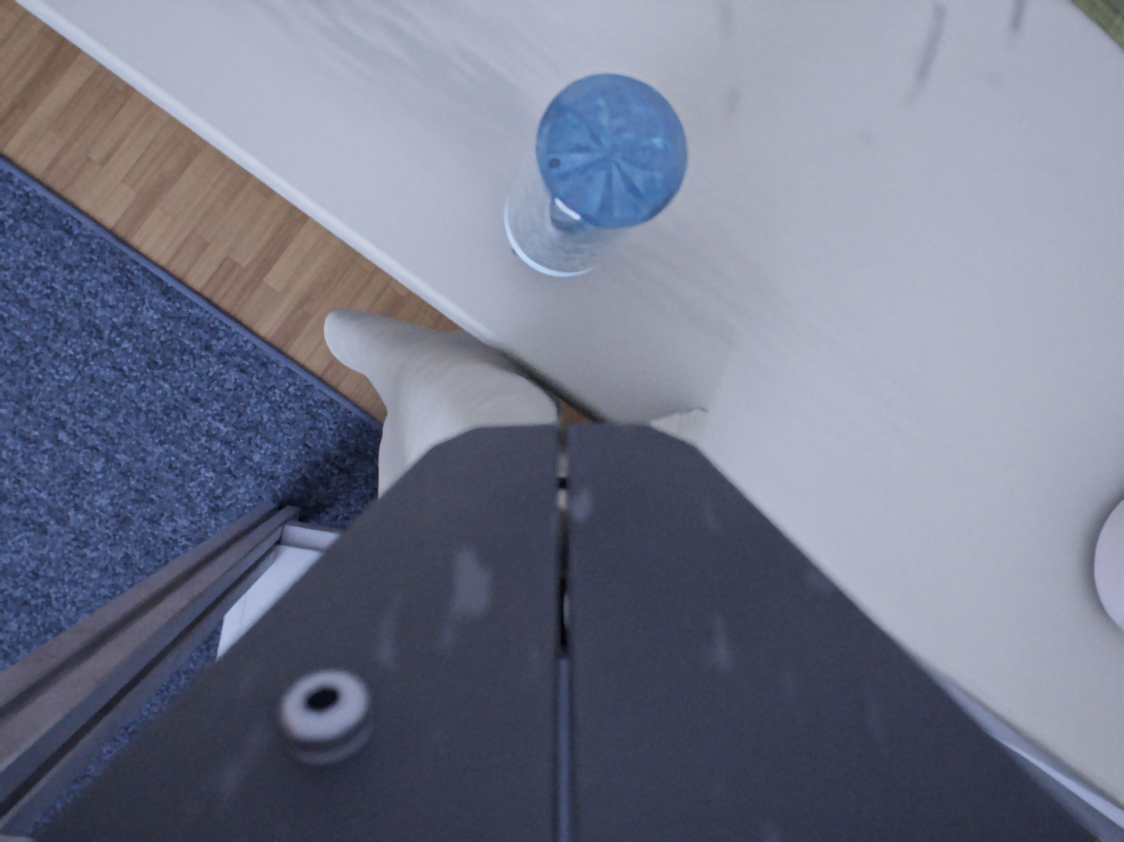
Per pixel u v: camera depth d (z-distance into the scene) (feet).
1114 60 0.981
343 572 0.259
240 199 3.160
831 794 0.188
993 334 0.962
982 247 0.958
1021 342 0.968
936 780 0.192
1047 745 0.992
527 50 0.870
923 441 0.951
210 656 3.162
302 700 0.201
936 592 0.958
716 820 0.182
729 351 0.912
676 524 0.281
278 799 0.187
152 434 3.113
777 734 0.203
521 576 0.256
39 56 3.037
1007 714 0.981
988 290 0.960
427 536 0.275
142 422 3.106
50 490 3.060
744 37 0.907
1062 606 0.984
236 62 0.824
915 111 0.941
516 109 0.870
